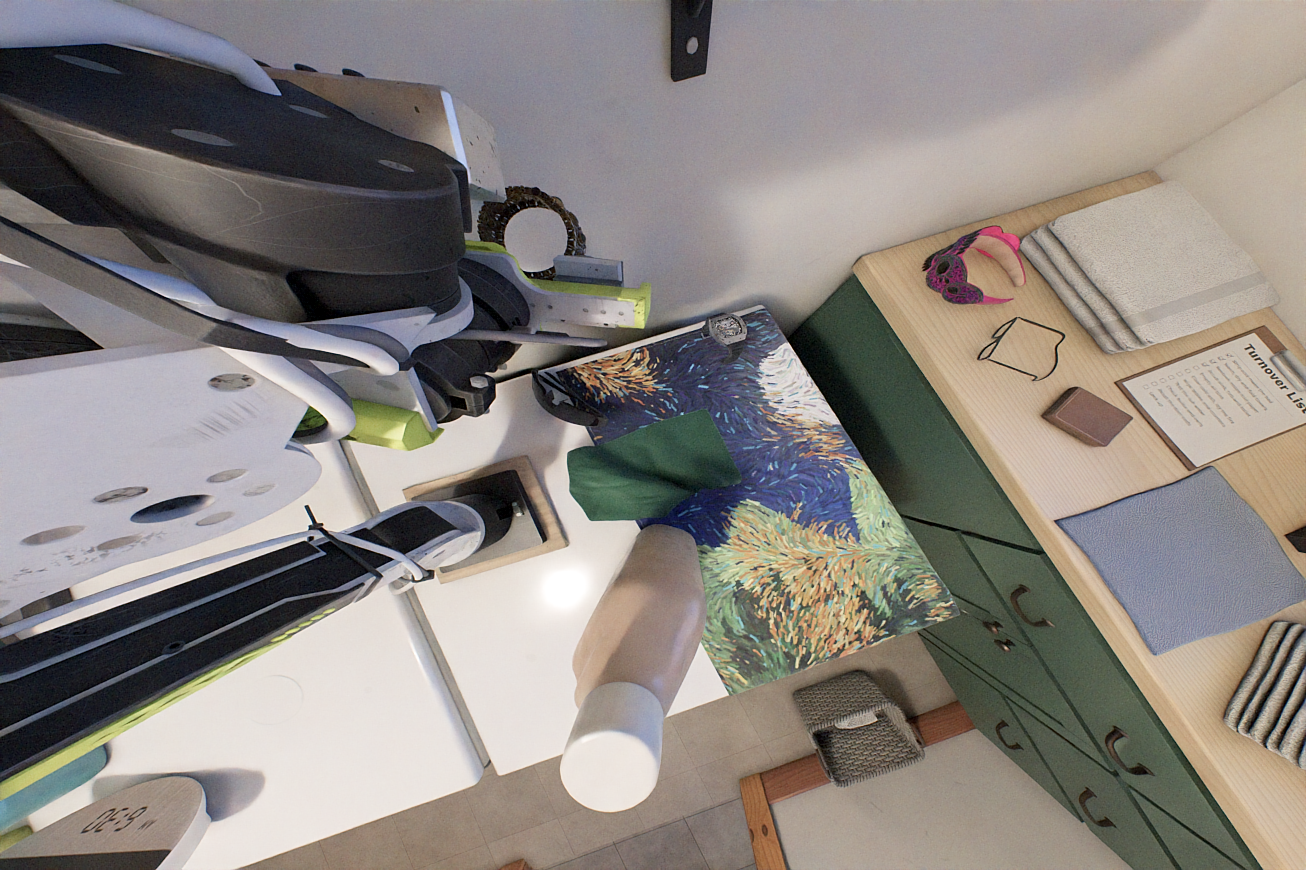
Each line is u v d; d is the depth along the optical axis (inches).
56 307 2.26
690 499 17.37
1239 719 18.26
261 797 15.53
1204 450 20.42
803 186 13.69
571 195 10.61
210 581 7.28
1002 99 12.36
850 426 35.49
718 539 17.11
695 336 18.53
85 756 15.14
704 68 8.04
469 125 3.49
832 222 17.16
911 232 21.36
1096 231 19.55
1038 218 22.67
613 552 17.04
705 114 9.36
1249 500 20.26
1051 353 21.42
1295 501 20.26
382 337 2.84
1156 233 19.49
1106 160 19.95
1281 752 16.66
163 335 2.41
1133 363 21.36
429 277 3.21
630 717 6.73
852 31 8.42
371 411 4.43
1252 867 20.04
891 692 51.47
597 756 6.32
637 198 11.58
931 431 25.37
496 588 16.78
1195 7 10.99
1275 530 20.03
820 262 21.53
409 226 2.61
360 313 3.05
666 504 16.35
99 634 5.92
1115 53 11.87
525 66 7.08
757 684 16.17
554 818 49.03
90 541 2.71
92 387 1.98
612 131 9.02
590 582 16.84
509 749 15.84
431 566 12.34
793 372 18.20
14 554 2.40
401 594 17.08
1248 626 19.31
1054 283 21.56
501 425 17.86
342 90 3.14
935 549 33.41
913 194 16.94
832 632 16.56
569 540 17.10
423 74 6.70
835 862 37.97
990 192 19.34
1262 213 20.66
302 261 2.41
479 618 16.59
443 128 3.30
